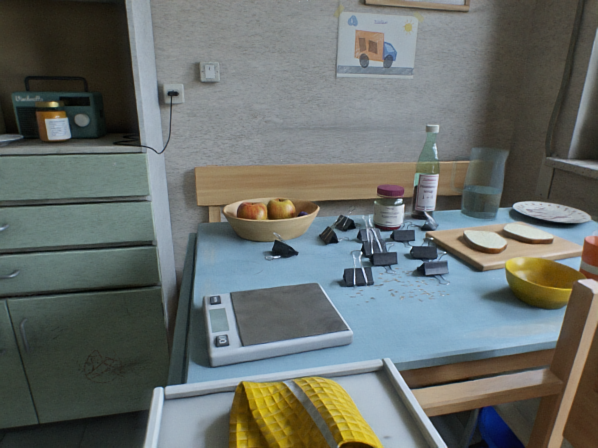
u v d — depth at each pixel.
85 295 1.125
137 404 1.281
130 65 1.266
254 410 0.396
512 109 1.632
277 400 0.411
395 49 1.447
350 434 0.338
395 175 1.549
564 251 0.872
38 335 1.133
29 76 1.114
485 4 1.465
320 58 1.403
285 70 1.391
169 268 1.364
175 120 1.368
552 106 1.462
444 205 1.713
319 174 1.481
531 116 1.564
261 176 1.436
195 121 1.383
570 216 1.144
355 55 1.423
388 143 1.564
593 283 0.478
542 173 1.517
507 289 0.735
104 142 1.099
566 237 1.001
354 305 0.672
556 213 1.169
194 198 1.471
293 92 1.422
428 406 0.464
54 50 1.208
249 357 0.524
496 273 0.798
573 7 1.349
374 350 0.558
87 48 1.225
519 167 1.643
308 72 1.410
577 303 0.481
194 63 1.322
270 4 1.312
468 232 0.933
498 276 0.785
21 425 1.216
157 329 1.208
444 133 1.602
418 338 0.587
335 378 0.486
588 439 0.479
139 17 1.025
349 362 0.533
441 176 1.594
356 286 0.735
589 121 1.380
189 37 1.293
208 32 1.300
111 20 1.215
